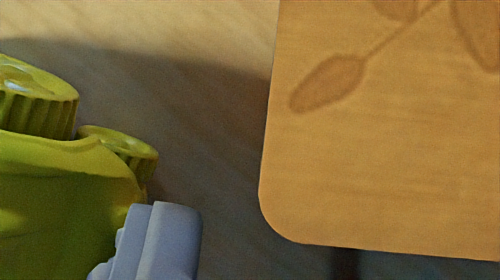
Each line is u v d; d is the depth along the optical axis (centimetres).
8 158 12.5
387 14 12.1
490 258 12.7
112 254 14.5
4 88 13.1
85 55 16.1
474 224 12.6
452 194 12.5
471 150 12.4
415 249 12.6
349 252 16.6
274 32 16.0
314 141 12.4
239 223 16.6
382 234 12.6
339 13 12.1
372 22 12.1
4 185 12.9
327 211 12.5
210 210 16.5
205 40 16.0
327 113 12.3
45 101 13.5
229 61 16.1
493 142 12.4
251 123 16.3
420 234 12.6
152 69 16.1
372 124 12.3
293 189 12.5
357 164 12.4
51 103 13.8
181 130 16.3
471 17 12.1
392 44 12.2
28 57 16.1
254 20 16.0
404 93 12.3
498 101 12.3
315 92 12.3
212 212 16.5
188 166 16.4
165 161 16.4
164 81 16.1
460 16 12.1
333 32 12.1
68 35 16.0
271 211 12.5
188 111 16.2
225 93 16.2
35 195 13.3
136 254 11.8
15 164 12.6
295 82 12.3
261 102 16.2
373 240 12.6
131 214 12.8
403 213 12.5
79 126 16.3
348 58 12.2
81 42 16.0
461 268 16.7
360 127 12.4
